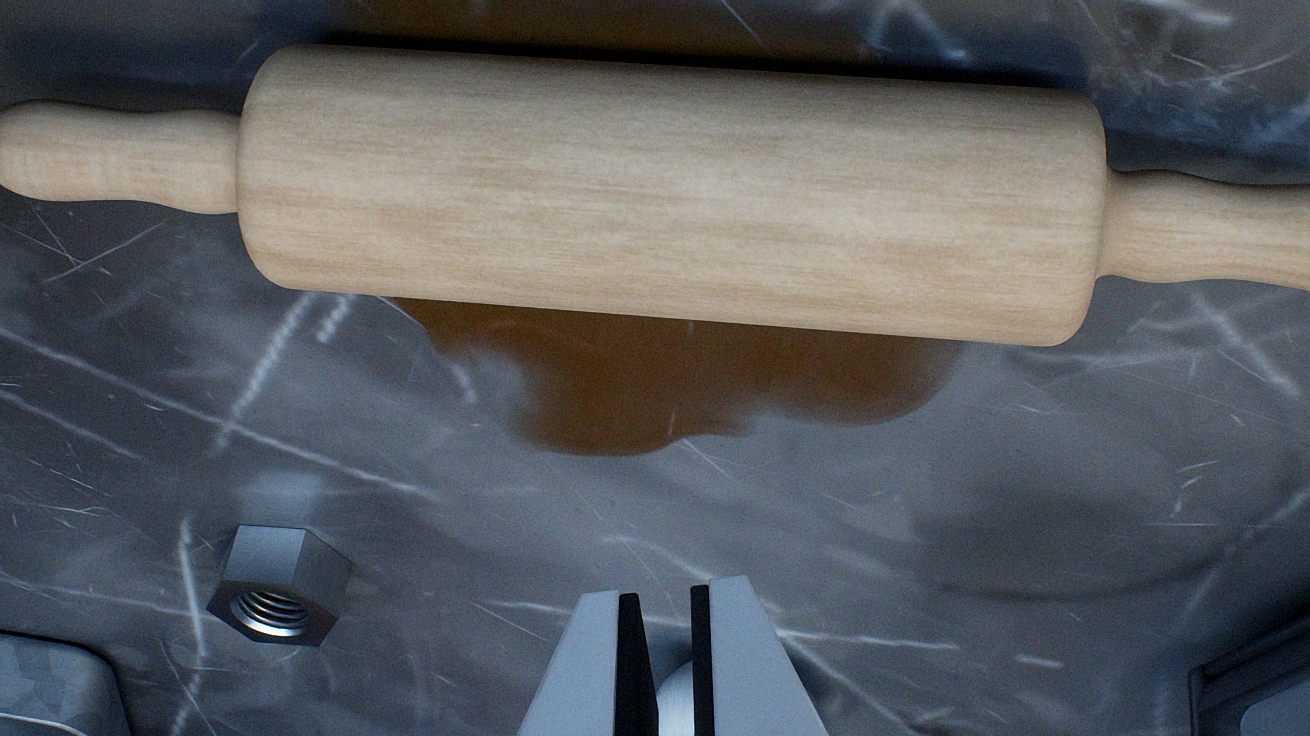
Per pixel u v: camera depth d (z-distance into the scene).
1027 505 0.396
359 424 0.406
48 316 0.389
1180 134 0.305
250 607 0.456
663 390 0.379
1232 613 0.419
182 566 0.468
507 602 0.460
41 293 0.383
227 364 0.394
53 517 0.457
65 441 0.428
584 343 0.370
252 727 0.539
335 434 0.410
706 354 0.367
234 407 0.407
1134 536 0.400
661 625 0.459
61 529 0.461
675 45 0.303
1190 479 0.381
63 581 0.483
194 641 0.500
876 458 0.390
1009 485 0.391
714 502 0.411
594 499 0.417
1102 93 0.300
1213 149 0.307
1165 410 0.364
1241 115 0.300
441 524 0.435
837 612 0.442
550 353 0.376
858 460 0.391
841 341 0.358
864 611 0.440
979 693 0.464
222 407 0.408
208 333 0.386
